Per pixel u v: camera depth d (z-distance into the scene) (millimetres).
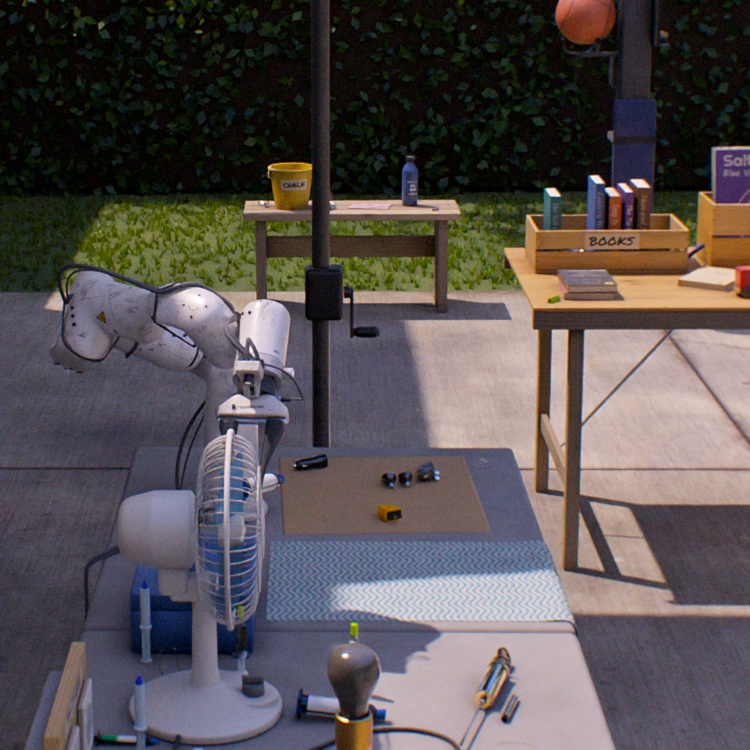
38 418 6432
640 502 5520
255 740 2475
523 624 2835
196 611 2518
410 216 7733
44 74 10545
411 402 6559
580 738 2468
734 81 10423
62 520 5437
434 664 2700
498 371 6936
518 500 3378
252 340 2780
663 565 5031
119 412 6488
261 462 2686
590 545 5184
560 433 6186
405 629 2830
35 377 6941
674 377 6824
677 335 7415
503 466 3566
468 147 10486
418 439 6143
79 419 6414
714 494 5580
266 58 10511
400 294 8170
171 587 2505
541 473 5603
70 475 5833
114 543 3194
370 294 8178
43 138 10667
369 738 1987
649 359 7071
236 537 2480
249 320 2807
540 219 5392
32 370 7037
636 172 7642
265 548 3161
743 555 5095
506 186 10611
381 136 10578
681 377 6823
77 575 5018
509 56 10419
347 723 1976
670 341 7326
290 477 3519
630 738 4053
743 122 10449
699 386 6706
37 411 6513
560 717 2529
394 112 10545
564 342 7333
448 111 10531
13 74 10595
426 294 8163
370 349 7269
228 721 2485
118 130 10638
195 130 10618
